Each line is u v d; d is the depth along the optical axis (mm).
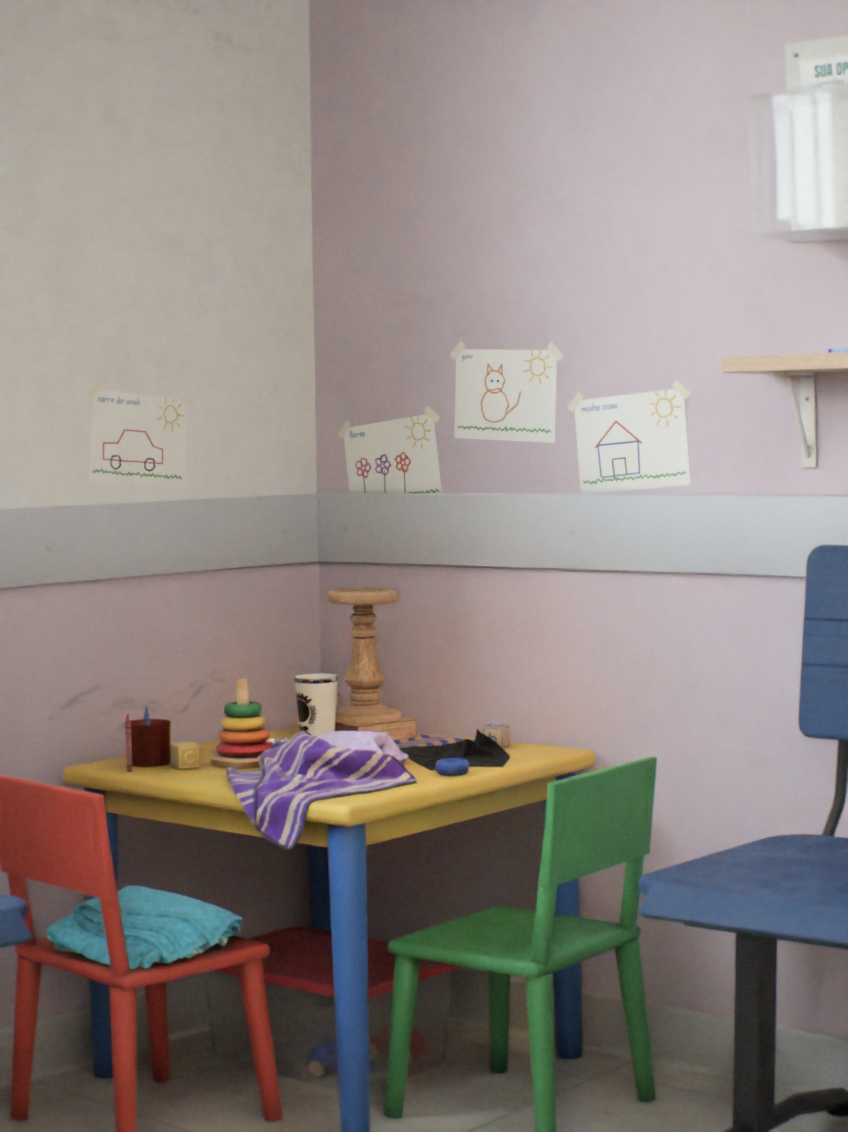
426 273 3370
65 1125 2860
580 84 3137
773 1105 2653
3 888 3047
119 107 3188
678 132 3022
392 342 3429
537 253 3214
